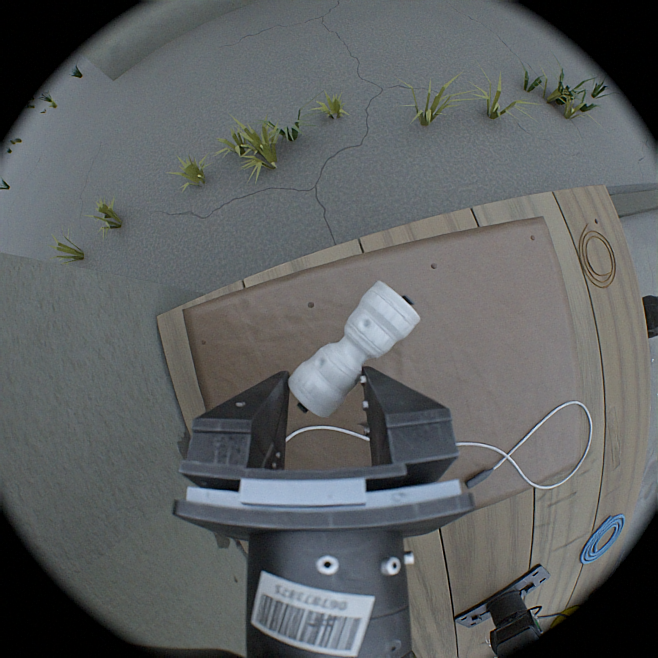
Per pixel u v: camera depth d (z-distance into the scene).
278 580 0.063
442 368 0.307
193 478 0.086
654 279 0.868
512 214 0.295
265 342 0.334
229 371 0.341
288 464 0.331
